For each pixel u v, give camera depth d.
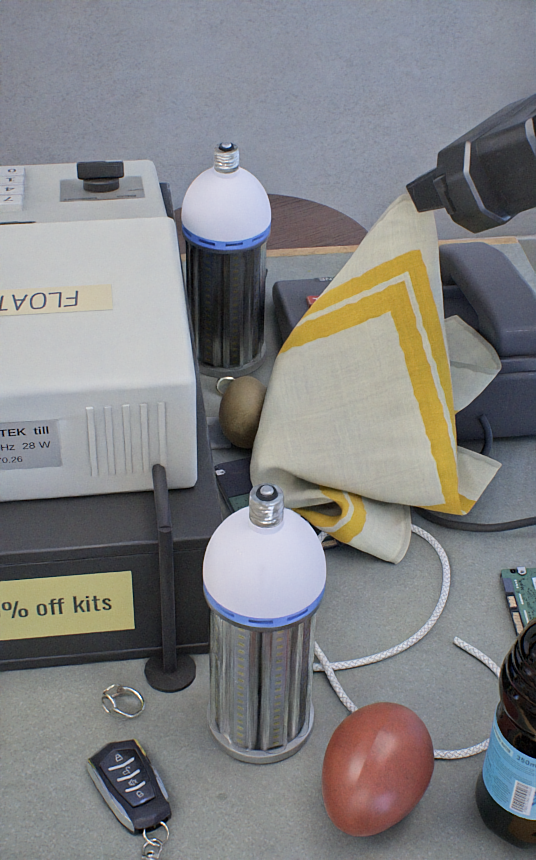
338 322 0.945
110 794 0.764
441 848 0.754
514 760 0.712
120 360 0.773
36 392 0.758
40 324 0.790
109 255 0.832
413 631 0.875
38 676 0.839
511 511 0.963
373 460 0.938
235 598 0.708
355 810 0.727
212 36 2.425
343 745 0.743
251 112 2.530
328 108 2.547
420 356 0.924
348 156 2.618
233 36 2.430
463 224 0.824
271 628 0.717
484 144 0.805
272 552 0.702
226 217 0.979
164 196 1.081
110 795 0.763
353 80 2.518
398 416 0.936
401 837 0.759
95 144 2.527
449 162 0.812
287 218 1.753
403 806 0.735
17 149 2.511
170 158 2.567
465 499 0.948
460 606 0.893
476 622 0.883
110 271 0.823
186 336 0.790
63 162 2.541
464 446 1.016
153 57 2.434
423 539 0.940
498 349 0.981
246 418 0.977
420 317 0.919
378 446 0.940
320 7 2.419
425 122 2.594
